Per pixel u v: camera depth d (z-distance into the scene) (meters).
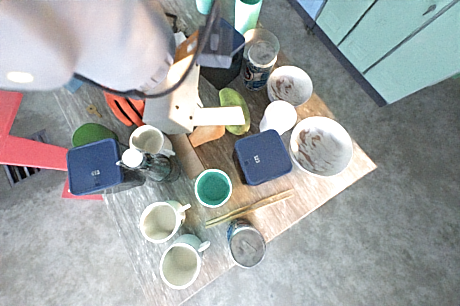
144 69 0.161
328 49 1.409
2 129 0.537
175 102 0.218
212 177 0.445
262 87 0.489
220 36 0.172
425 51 0.955
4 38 0.083
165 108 0.212
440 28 0.882
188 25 0.552
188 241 0.359
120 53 0.139
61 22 0.098
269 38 0.516
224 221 0.418
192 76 0.257
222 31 0.174
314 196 0.439
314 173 0.411
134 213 0.427
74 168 0.337
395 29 1.005
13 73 0.099
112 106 0.439
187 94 0.244
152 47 0.154
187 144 0.433
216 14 0.138
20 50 0.089
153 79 0.181
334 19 1.235
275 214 0.428
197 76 0.271
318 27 1.392
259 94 0.500
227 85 0.506
